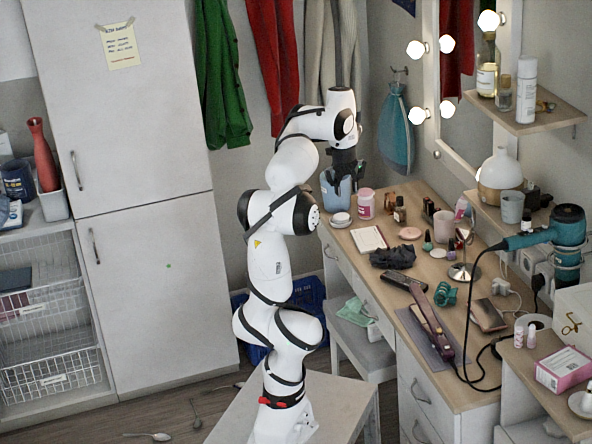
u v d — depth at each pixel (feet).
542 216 8.024
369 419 8.928
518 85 7.205
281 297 7.552
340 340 10.651
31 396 11.372
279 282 7.474
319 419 8.424
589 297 7.084
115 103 9.788
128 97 9.800
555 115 7.420
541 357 7.109
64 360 12.251
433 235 10.119
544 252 8.605
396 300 9.089
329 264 11.432
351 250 9.993
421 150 11.204
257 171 12.664
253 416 8.539
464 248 9.229
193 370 11.777
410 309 8.843
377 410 8.905
